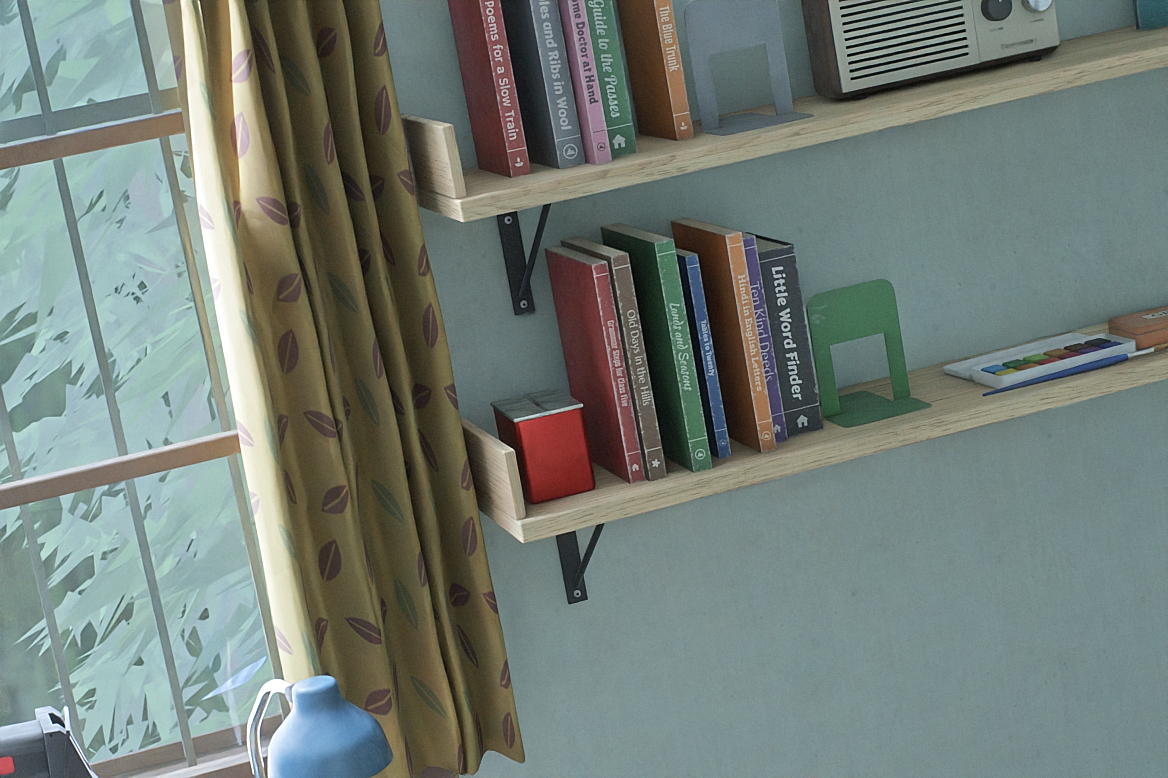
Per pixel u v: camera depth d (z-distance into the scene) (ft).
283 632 8.548
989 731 9.654
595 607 9.100
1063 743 9.758
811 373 8.635
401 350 8.305
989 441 9.458
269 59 8.043
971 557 9.513
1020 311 9.410
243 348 8.188
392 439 8.403
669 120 8.453
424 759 8.886
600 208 8.867
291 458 8.541
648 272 8.380
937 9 8.630
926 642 9.515
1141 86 9.409
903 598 9.457
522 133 8.236
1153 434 9.658
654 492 8.310
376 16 8.037
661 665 9.212
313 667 8.397
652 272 8.339
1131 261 9.513
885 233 9.200
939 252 9.275
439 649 8.570
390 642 8.769
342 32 8.063
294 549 8.299
